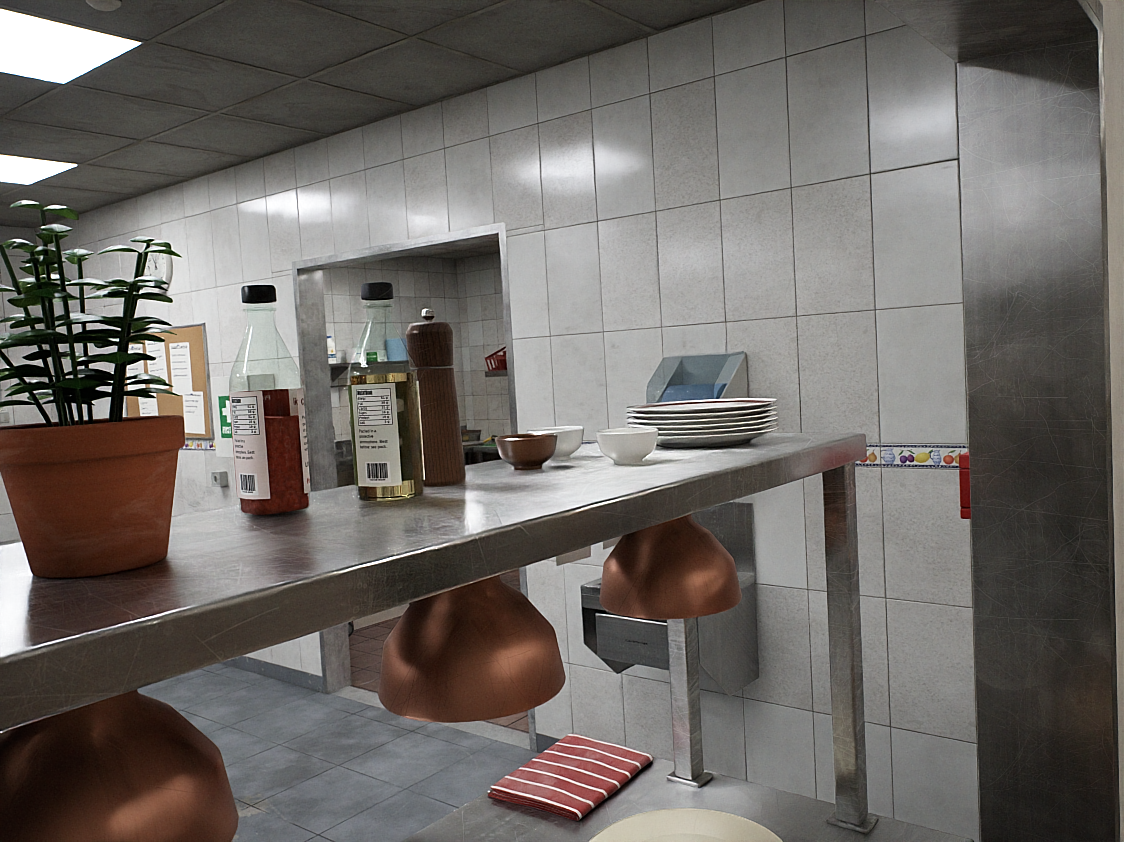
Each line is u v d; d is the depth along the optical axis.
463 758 3.851
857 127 2.827
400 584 0.602
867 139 2.811
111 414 0.604
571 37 3.224
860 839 1.242
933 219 2.713
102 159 4.556
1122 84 1.208
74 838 0.537
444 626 0.834
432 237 3.987
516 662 0.827
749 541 3.156
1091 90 1.062
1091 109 1.064
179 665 0.483
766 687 3.177
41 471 0.564
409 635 0.846
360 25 3.001
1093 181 1.068
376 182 4.180
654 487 0.844
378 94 3.754
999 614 1.171
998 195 1.131
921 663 2.842
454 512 0.761
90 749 0.567
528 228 3.657
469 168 3.825
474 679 0.812
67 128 3.979
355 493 0.920
